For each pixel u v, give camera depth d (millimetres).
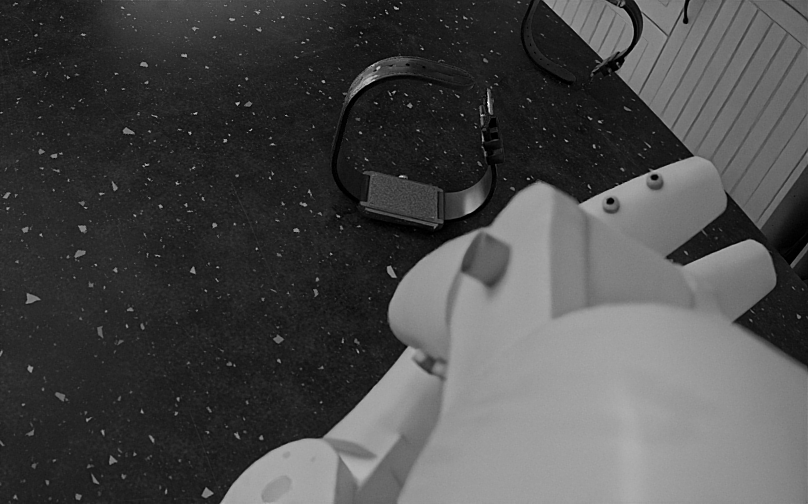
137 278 250
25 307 228
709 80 1668
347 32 413
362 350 254
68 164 280
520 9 504
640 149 407
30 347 218
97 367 220
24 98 301
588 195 359
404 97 378
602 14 1970
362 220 302
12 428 197
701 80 1690
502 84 416
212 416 220
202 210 282
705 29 1653
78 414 207
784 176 1508
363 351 254
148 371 225
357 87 269
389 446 81
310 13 418
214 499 201
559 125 400
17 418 199
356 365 249
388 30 427
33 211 258
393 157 338
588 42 2039
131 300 243
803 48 1414
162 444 208
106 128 301
